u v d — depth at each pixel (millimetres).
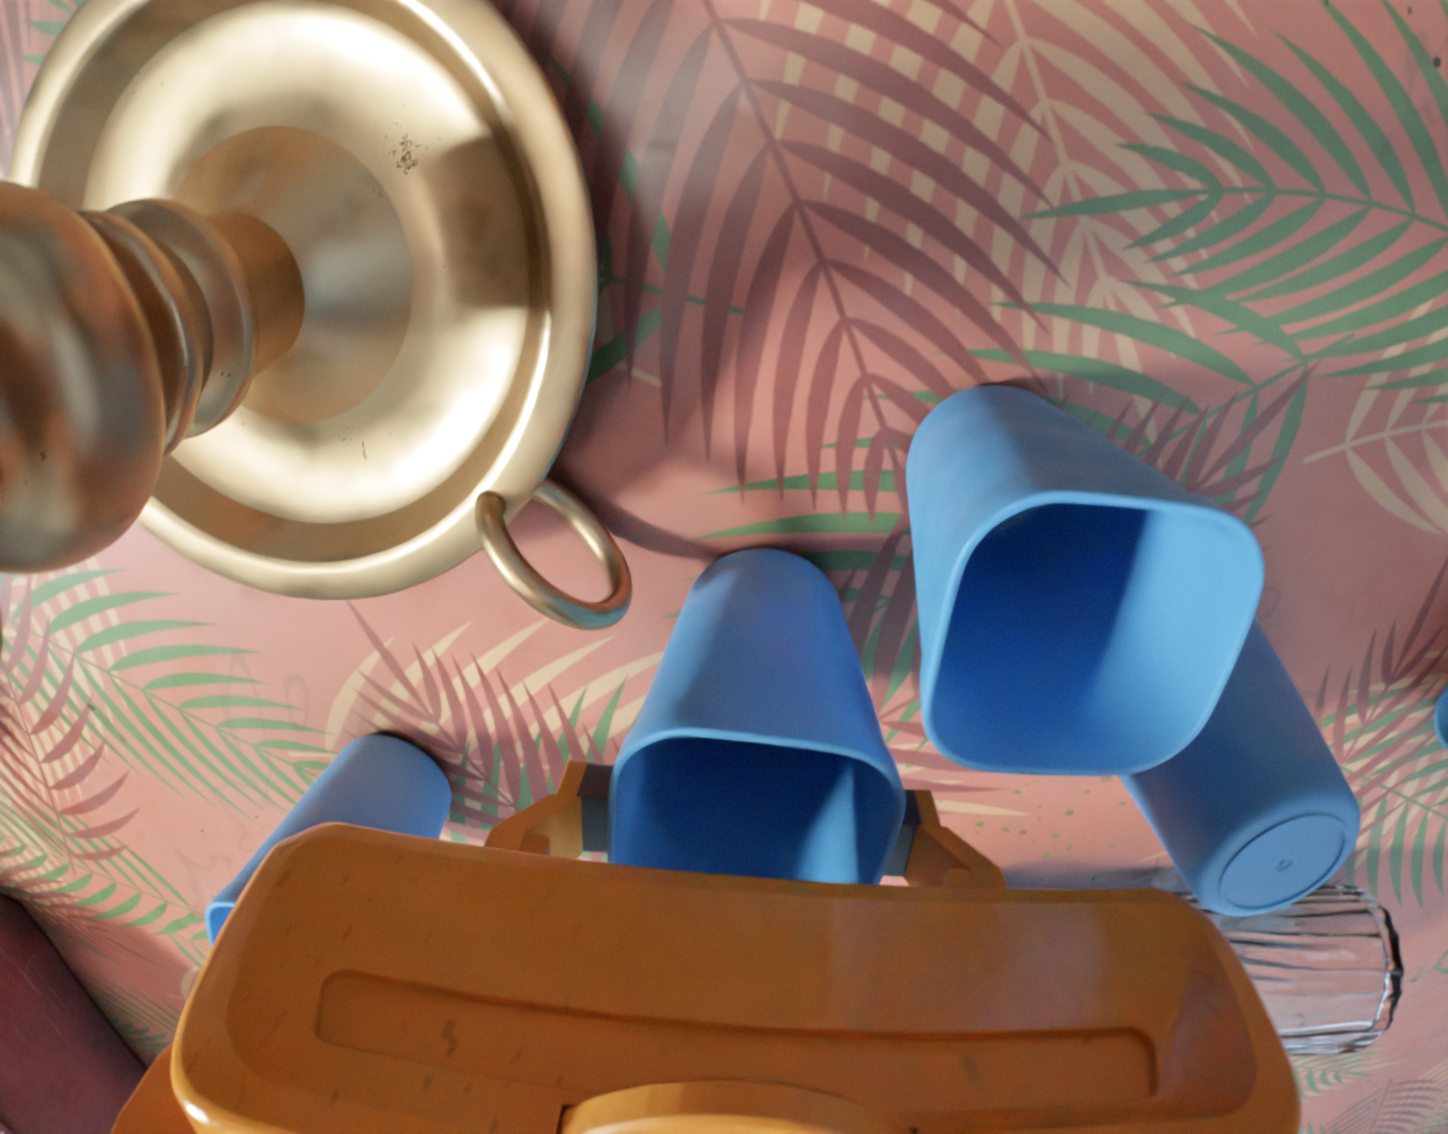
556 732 290
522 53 151
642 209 199
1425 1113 501
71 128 159
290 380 192
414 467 220
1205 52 168
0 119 179
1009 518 236
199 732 305
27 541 103
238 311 142
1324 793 165
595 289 179
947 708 167
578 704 283
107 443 103
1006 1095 111
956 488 158
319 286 176
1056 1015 123
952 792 296
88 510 106
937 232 199
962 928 143
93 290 96
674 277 208
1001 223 196
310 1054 102
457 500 210
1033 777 291
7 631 286
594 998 122
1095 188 189
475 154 177
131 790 331
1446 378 204
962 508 148
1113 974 132
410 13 147
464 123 173
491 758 299
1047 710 174
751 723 160
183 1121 96
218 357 145
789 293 209
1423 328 197
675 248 204
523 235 185
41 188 164
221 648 280
